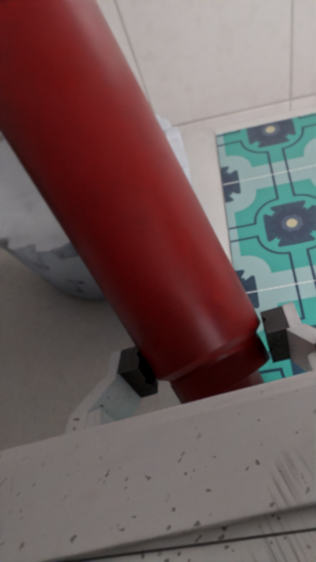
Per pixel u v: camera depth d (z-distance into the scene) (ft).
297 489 0.221
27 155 0.323
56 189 0.325
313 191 0.983
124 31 1.015
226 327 0.361
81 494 0.259
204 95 1.201
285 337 0.381
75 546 0.233
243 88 1.196
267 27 1.046
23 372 0.901
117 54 0.326
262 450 0.245
